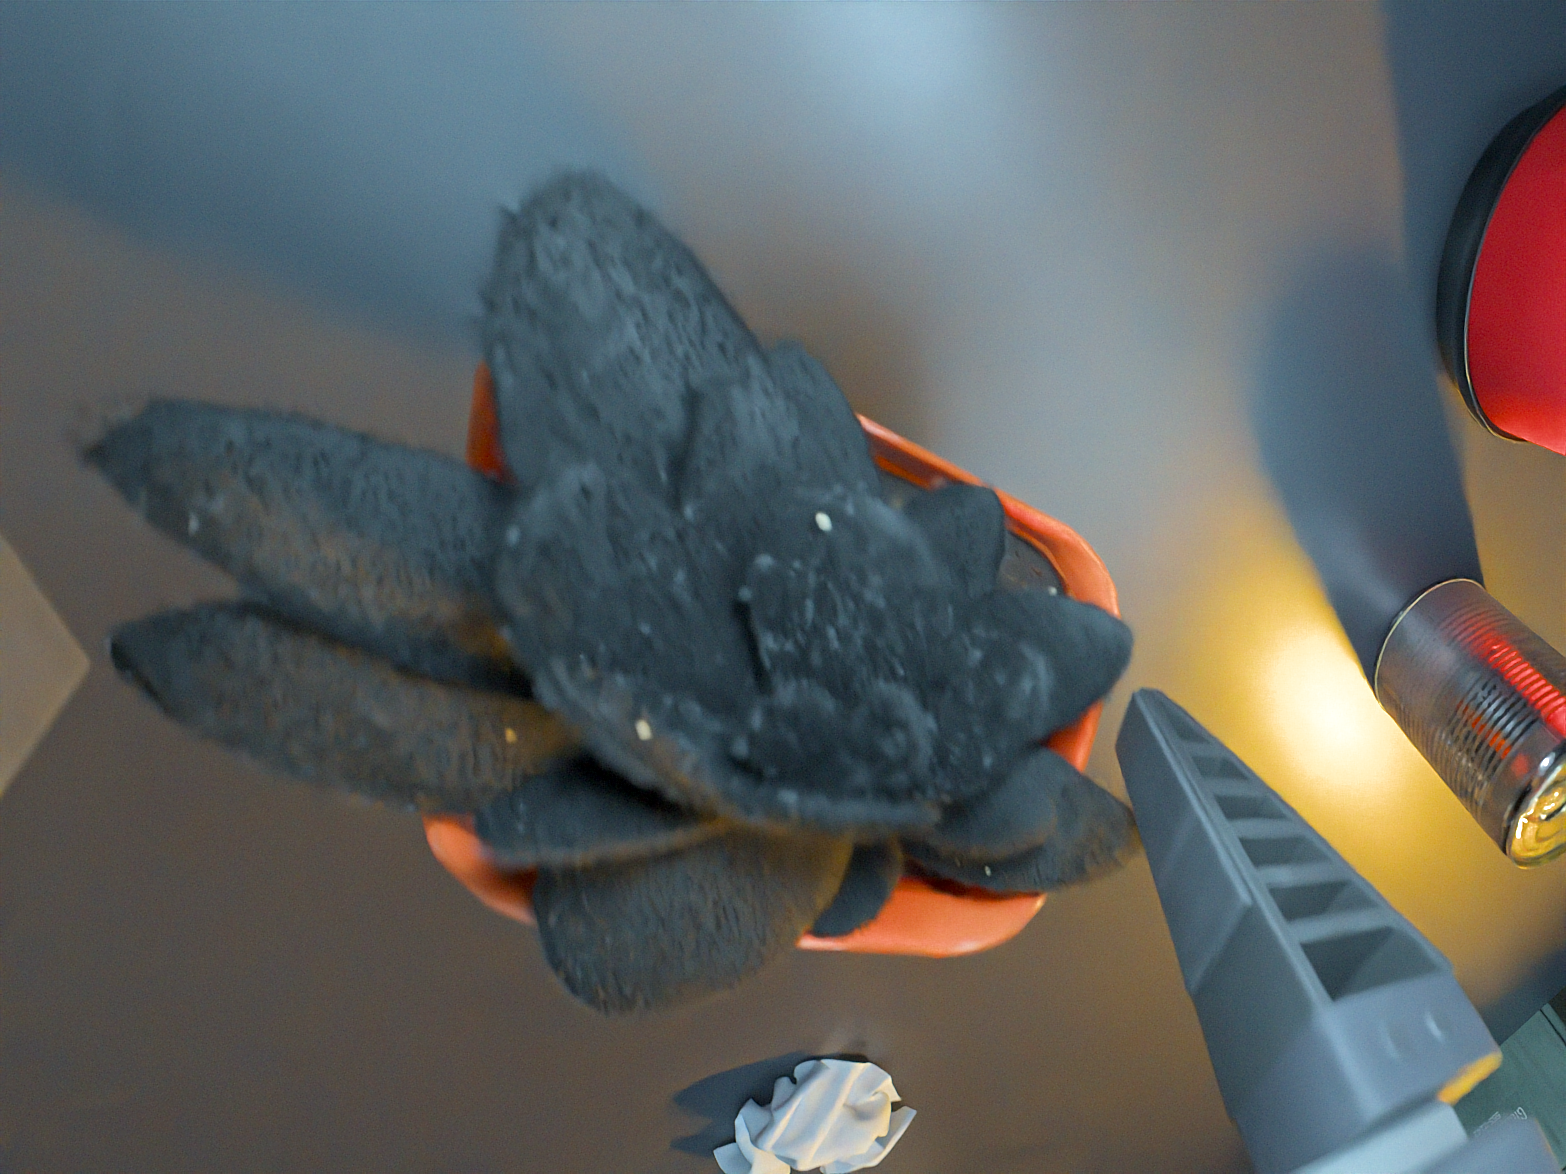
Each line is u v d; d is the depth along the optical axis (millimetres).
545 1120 235
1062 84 139
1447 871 490
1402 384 222
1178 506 209
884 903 100
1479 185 187
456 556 58
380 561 55
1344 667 295
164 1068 169
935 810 74
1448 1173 57
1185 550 220
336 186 106
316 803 151
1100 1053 403
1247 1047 80
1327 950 83
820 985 259
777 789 71
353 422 121
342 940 171
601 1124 249
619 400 52
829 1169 310
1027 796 90
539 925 74
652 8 110
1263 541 233
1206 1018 88
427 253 114
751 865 84
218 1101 180
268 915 160
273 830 151
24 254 97
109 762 132
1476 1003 764
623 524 50
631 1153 265
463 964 189
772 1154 287
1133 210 158
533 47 107
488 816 55
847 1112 291
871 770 70
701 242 128
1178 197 160
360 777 62
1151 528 210
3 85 89
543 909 74
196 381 110
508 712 68
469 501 57
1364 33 158
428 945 181
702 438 54
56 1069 158
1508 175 173
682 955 82
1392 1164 71
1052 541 105
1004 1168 435
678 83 116
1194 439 199
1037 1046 363
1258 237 174
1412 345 215
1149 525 209
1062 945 319
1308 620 267
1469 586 289
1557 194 165
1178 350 181
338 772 61
